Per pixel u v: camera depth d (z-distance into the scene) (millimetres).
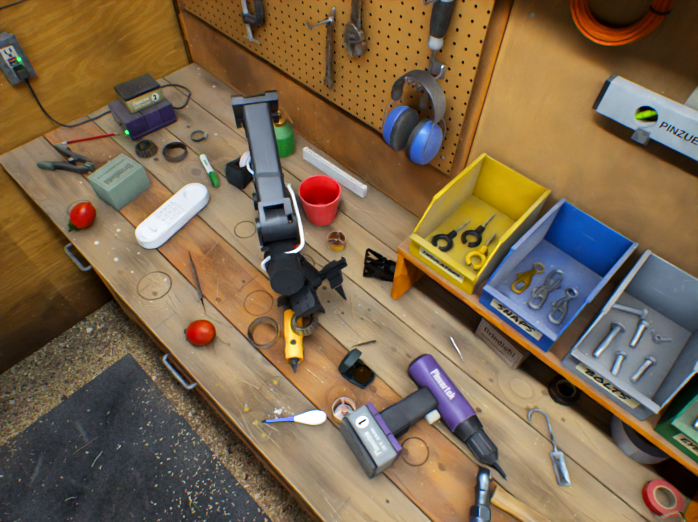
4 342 1900
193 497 1745
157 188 1370
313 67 1222
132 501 1734
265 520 1708
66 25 1409
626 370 867
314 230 1296
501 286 963
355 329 1132
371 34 1020
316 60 1197
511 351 1046
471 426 952
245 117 907
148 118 1454
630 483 953
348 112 1267
